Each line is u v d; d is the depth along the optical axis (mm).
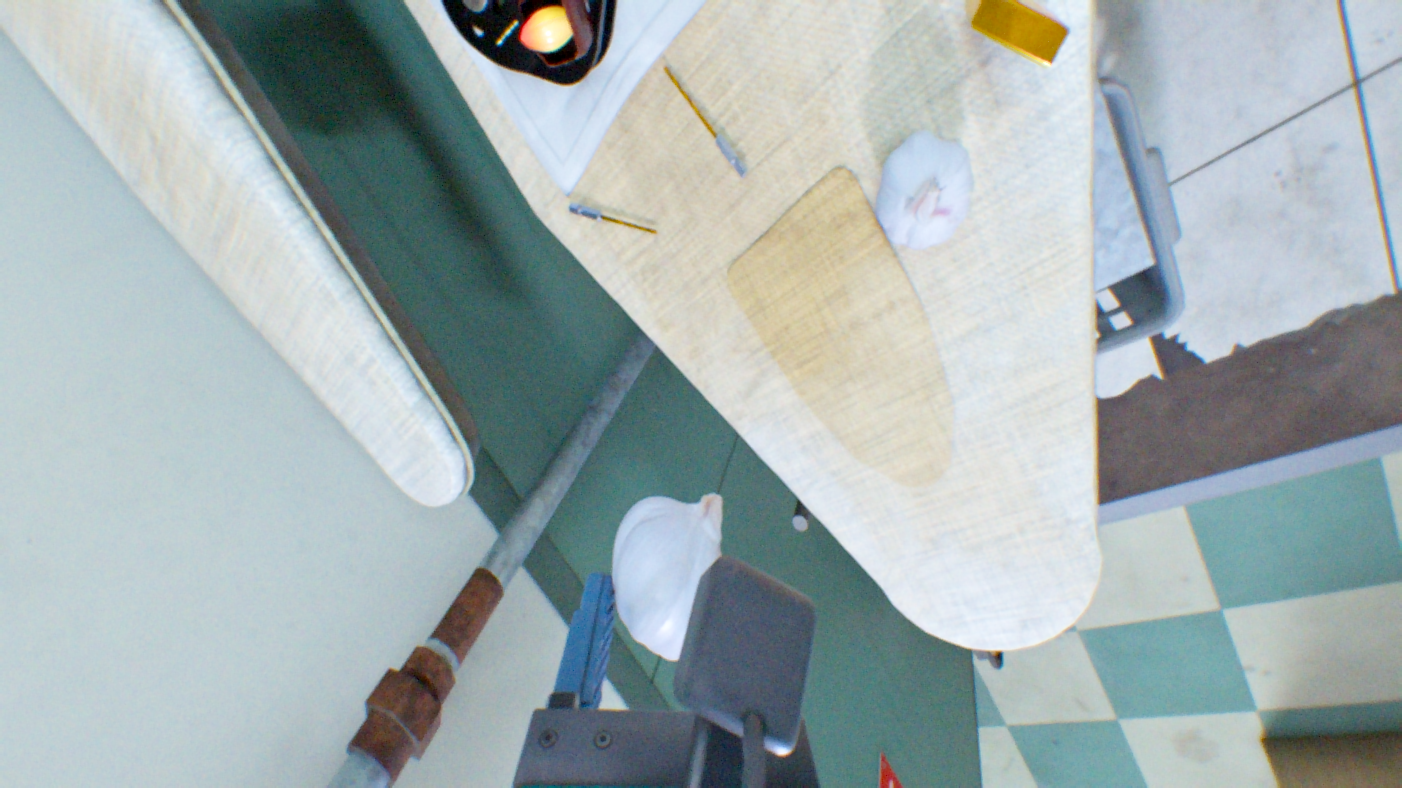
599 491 585
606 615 193
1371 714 1334
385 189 491
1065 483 373
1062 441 361
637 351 603
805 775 132
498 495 489
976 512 409
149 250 354
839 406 409
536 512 445
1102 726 1652
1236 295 1061
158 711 303
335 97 479
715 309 412
